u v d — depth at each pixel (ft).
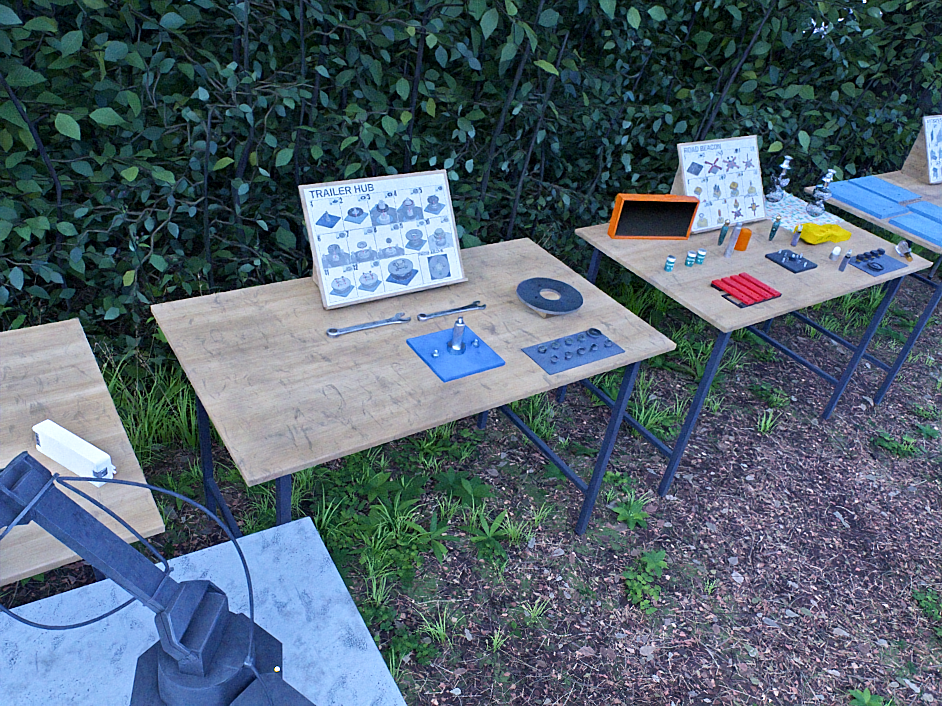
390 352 5.902
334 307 6.207
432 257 6.755
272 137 7.324
